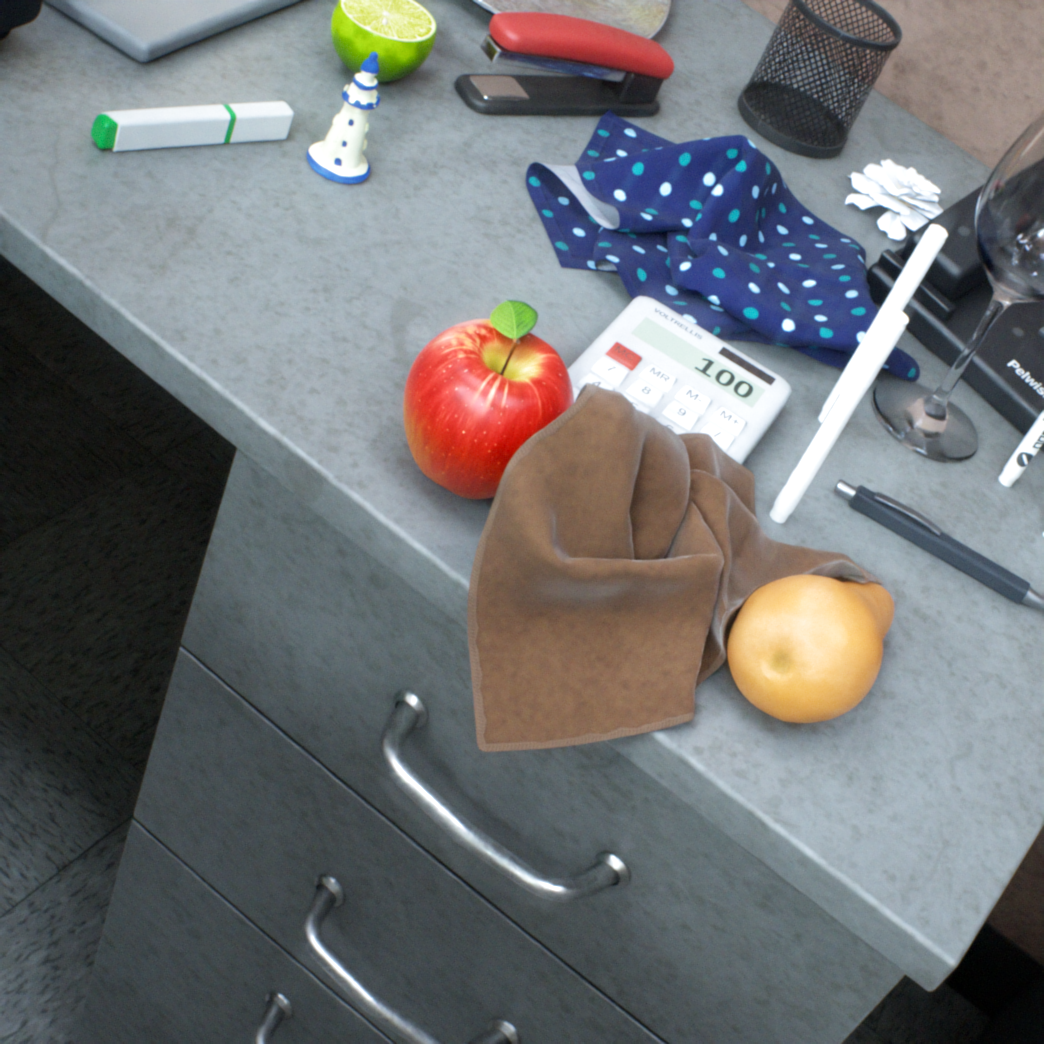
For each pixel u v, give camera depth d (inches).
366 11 39.81
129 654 62.94
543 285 37.60
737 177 40.28
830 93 45.22
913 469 38.13
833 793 30.26
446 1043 36.34
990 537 37.47
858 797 30.43
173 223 34.26
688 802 30.00
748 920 31.72
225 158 36.48
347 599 33.39
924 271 35.11
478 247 37.68
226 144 36.86
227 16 39.54
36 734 58.89
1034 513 38.80
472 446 30.03
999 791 31.93
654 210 40.36
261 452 31.59
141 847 41.62
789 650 29.50
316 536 33.04
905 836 30.20
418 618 32.59
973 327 41.63
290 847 38.21
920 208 45.63
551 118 42.84
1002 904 63.82
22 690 59.92
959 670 33.93
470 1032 37.92
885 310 31.61
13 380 70.20
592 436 28.63
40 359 71.70
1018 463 38.62
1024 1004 61.65
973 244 41.40
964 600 35.55
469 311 35.93
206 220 34.74
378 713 34.46
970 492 38.37
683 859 31.86
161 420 71.97
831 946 30.94
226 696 36.88
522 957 35.68
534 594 29.55
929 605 34.99
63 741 59.15
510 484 28.69
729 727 30.42
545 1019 36.28
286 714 36.05
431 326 35.10
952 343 41.36
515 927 35.36
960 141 51.29
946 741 32.33
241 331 32.76
